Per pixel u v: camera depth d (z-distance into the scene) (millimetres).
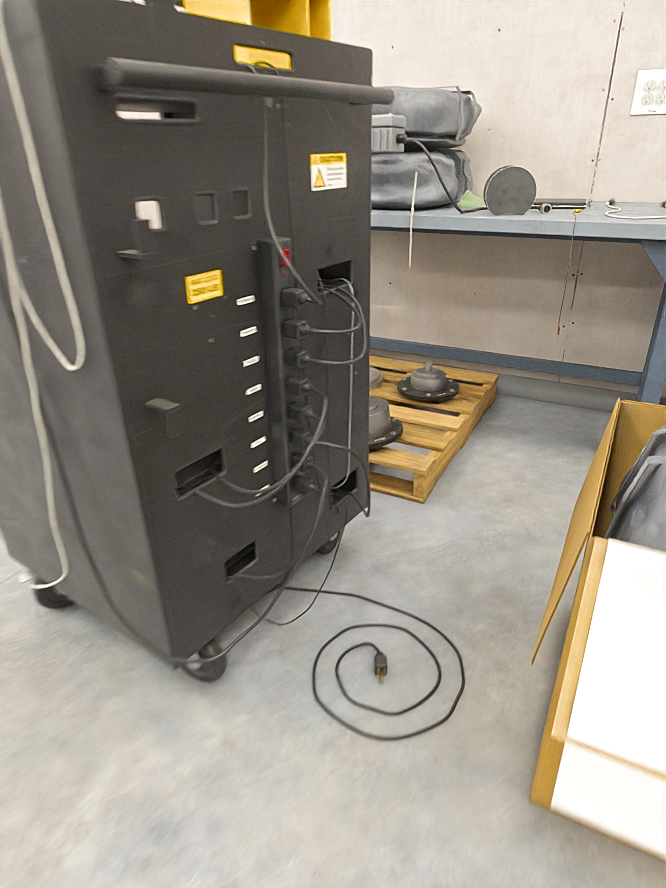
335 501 1553
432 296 2619
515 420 2414
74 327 833
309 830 988
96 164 724
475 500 1883
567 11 1976
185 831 990
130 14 711
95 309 784
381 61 2309
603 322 2334
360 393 1395
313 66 986
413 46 2234
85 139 705
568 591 1497
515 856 946
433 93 1784
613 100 2020
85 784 1066
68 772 1087
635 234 1594
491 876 921
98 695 1239
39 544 1260
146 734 1155
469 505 1858
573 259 2288
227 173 896
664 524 810
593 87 2030
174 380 916
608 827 675
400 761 1095
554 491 1923
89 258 749
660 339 1706
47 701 1228
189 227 864
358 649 1338
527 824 990
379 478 1986
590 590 730
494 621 1409
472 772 1073
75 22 662
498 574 1561
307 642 1360
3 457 1185
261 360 1072
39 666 1311
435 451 1958
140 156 770
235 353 1012
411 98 1785
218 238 914
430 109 1774
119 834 987
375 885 913
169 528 991
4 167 779
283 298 1011
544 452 2163
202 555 1079
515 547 1663
